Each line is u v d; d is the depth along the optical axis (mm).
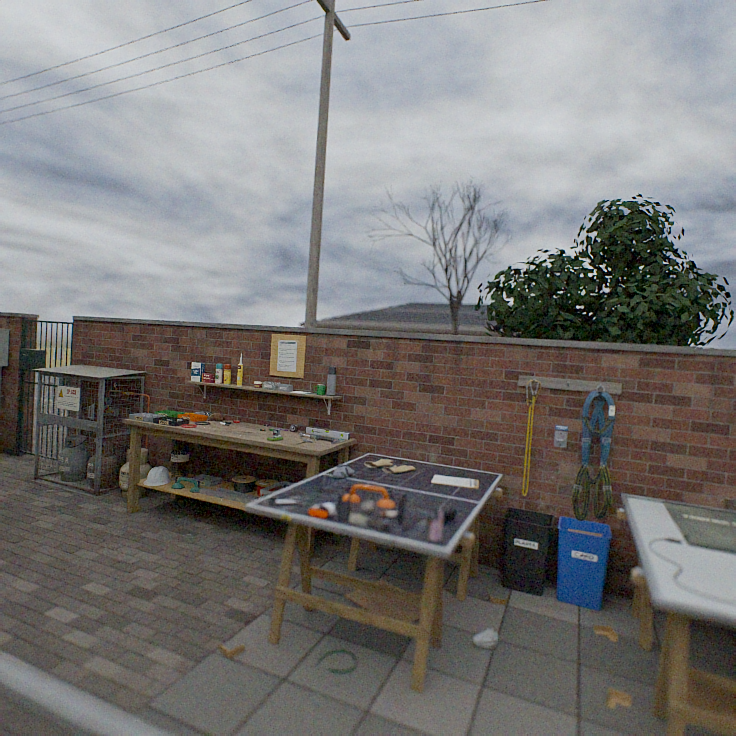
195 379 5034
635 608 3317
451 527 2567
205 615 3007
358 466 3762
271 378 4804
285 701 2330
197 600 3173
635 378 3561
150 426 4472
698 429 3411
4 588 3162
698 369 3408
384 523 2525
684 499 3448
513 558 3594
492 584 3678
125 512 4651
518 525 3568
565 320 5559
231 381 4996
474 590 3564
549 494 3801
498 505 3954
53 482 5279
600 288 5881
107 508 4720
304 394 4462
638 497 3447
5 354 6382
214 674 2483
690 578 2187
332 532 4494
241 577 3523
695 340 4764
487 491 3304
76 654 2566
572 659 2813
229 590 3327
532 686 2556
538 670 2692
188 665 2539
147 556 3754
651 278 4868
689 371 3429
